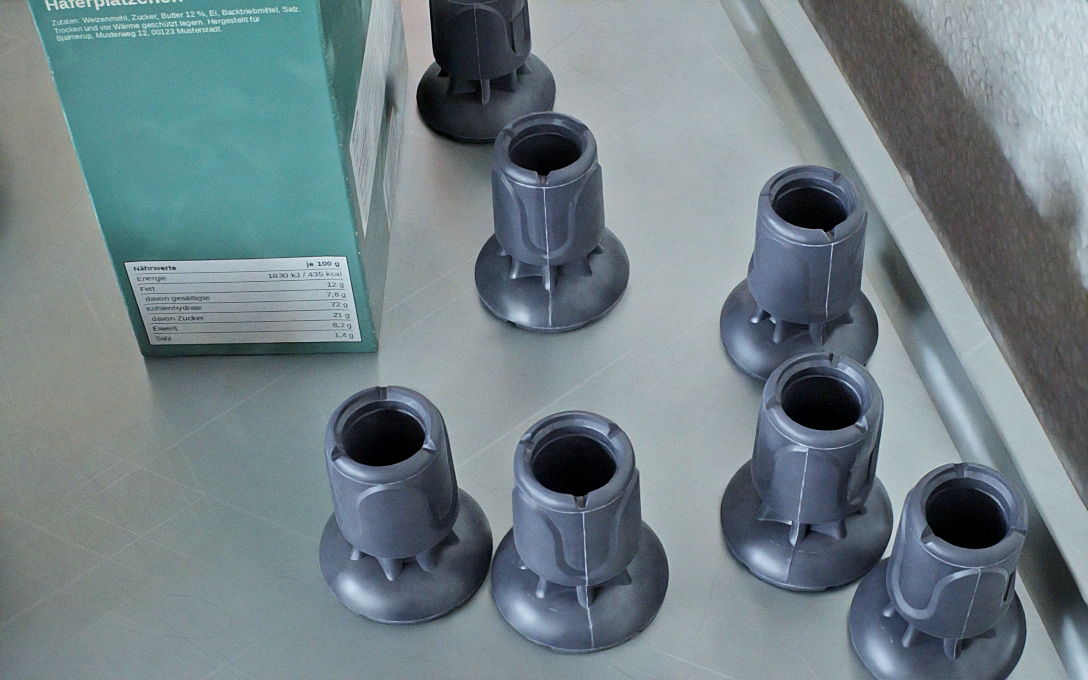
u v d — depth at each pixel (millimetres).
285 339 471
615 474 387
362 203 446
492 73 514
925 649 399
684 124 530
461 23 500
